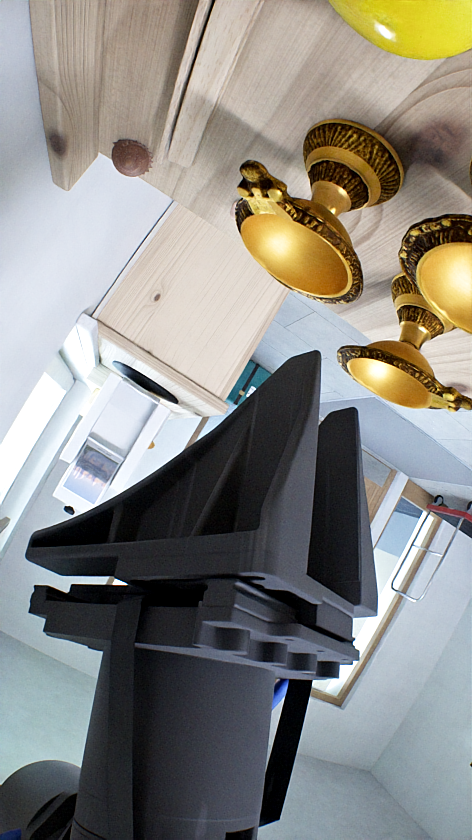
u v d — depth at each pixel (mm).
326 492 178
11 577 3184
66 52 229
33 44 218
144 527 156
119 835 91
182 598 138
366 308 423
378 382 371
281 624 112
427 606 4188
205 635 104
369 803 3262
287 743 144
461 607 4311
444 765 3363
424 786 3369
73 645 3286
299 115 253
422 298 330
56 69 235
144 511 160
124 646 114
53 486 3306
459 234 170
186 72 238
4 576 3169
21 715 2323
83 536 158
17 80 238
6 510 2619
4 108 248
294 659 133
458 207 253
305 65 216
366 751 3974
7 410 806
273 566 107
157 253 1131
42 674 2913
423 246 189
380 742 4020
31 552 153
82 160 376
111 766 101
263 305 1204
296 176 307
